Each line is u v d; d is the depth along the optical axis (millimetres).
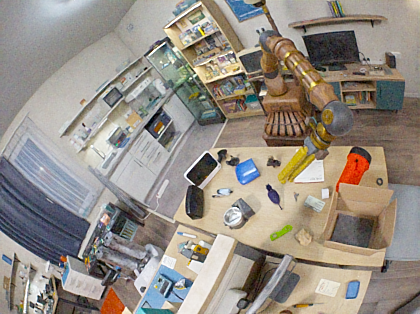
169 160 2851
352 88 1288
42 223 1512
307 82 421
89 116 2224
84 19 1106
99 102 2288
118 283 1747
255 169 901
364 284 286
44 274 1317
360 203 431
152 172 2534
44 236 1474
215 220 875
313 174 719
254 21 1542
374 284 515
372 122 1280
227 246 423
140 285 1202
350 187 428
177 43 1955
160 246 1874
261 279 546
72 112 1994
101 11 1240
